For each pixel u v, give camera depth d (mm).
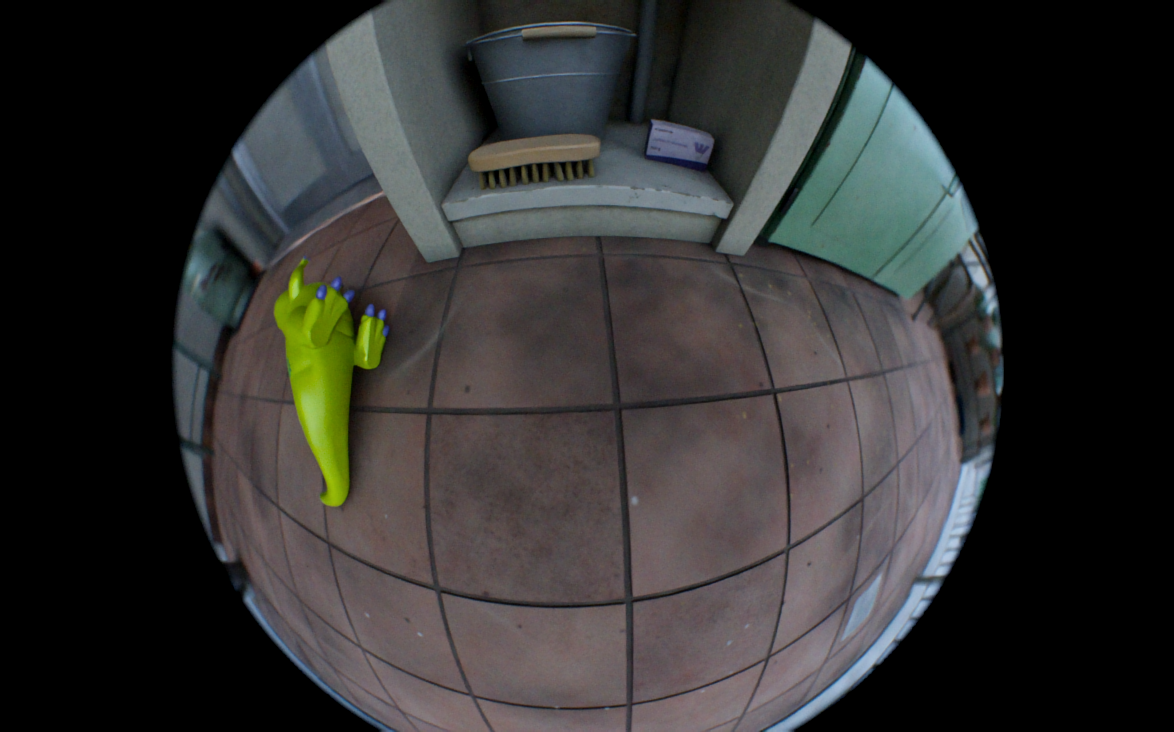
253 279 370
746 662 113
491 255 314
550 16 123
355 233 366
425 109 137
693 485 215
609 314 284
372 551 166
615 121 365
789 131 123
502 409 241
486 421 234
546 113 217
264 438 183
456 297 288
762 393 253
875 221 179
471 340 266
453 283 299
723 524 199
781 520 195
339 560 148
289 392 225
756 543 187
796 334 284
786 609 143
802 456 222
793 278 328
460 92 186
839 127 84
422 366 253
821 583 148
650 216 294
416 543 180
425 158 177
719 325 282
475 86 217
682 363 262
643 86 275
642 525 201
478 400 241
